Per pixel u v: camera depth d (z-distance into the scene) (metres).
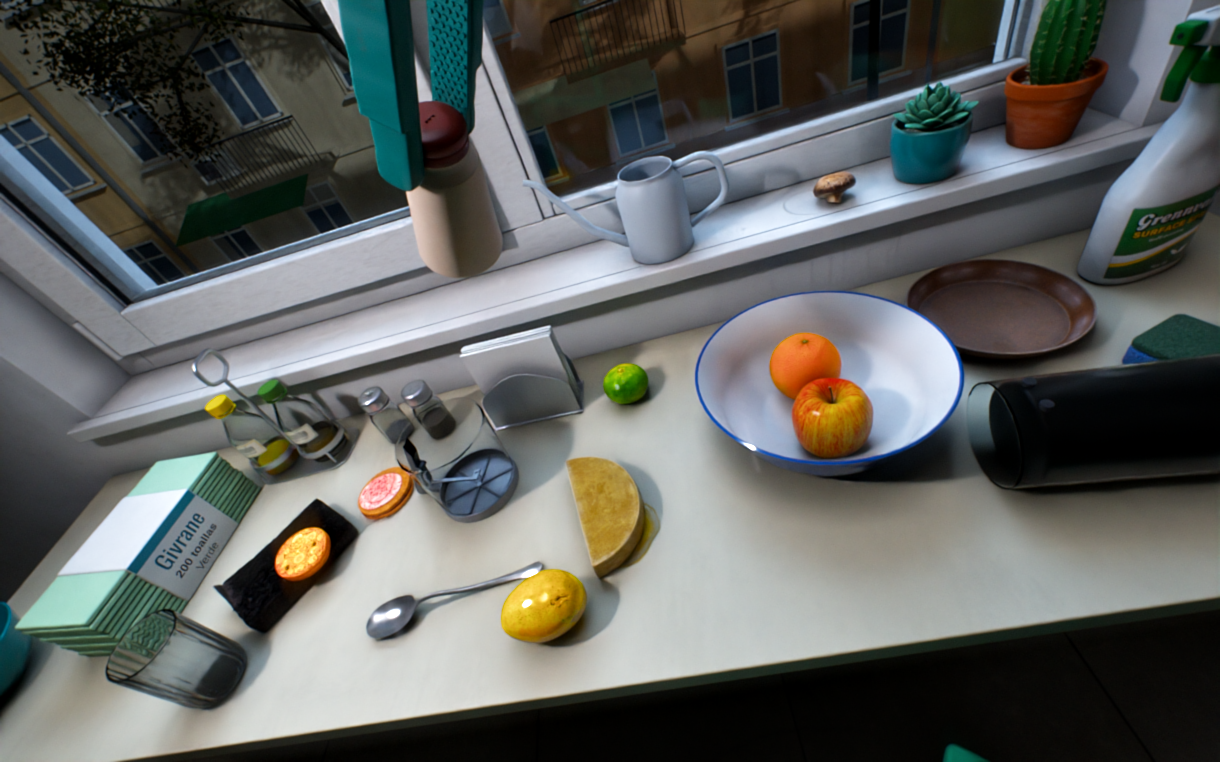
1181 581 0.375
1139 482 0.431
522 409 0.680
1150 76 0.558
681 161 0.607
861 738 1.052
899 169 0.626
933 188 0.608
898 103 0.648
